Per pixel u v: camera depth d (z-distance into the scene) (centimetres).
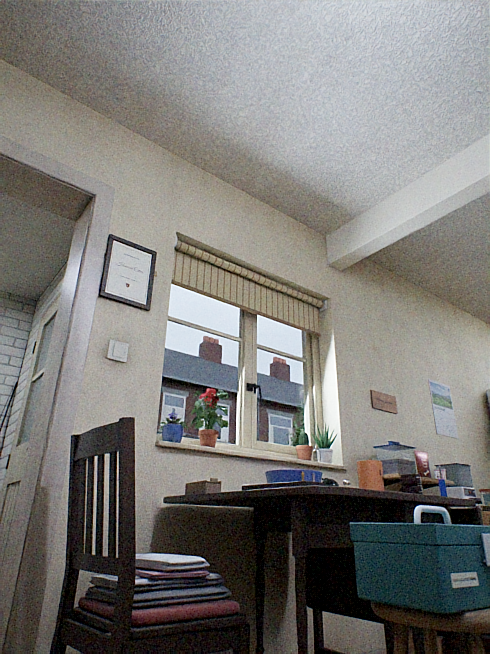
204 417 208.7
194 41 191.0
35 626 140.5
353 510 155.1
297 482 128.1
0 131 188.6
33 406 277.4
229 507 198.7
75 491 141.6
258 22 183.3
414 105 217.7
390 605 85.7
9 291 348.0
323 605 190.8
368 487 135.7
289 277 276.1
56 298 299.6
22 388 313.0
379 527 89.7
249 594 191.3
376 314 324.0
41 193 205.3
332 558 193.3
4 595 148.8
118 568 111.5
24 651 137.0
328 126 229.8
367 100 215.6
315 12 179.5
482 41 189.1
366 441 271.5
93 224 200.2
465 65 198.8
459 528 85.4
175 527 180.6
